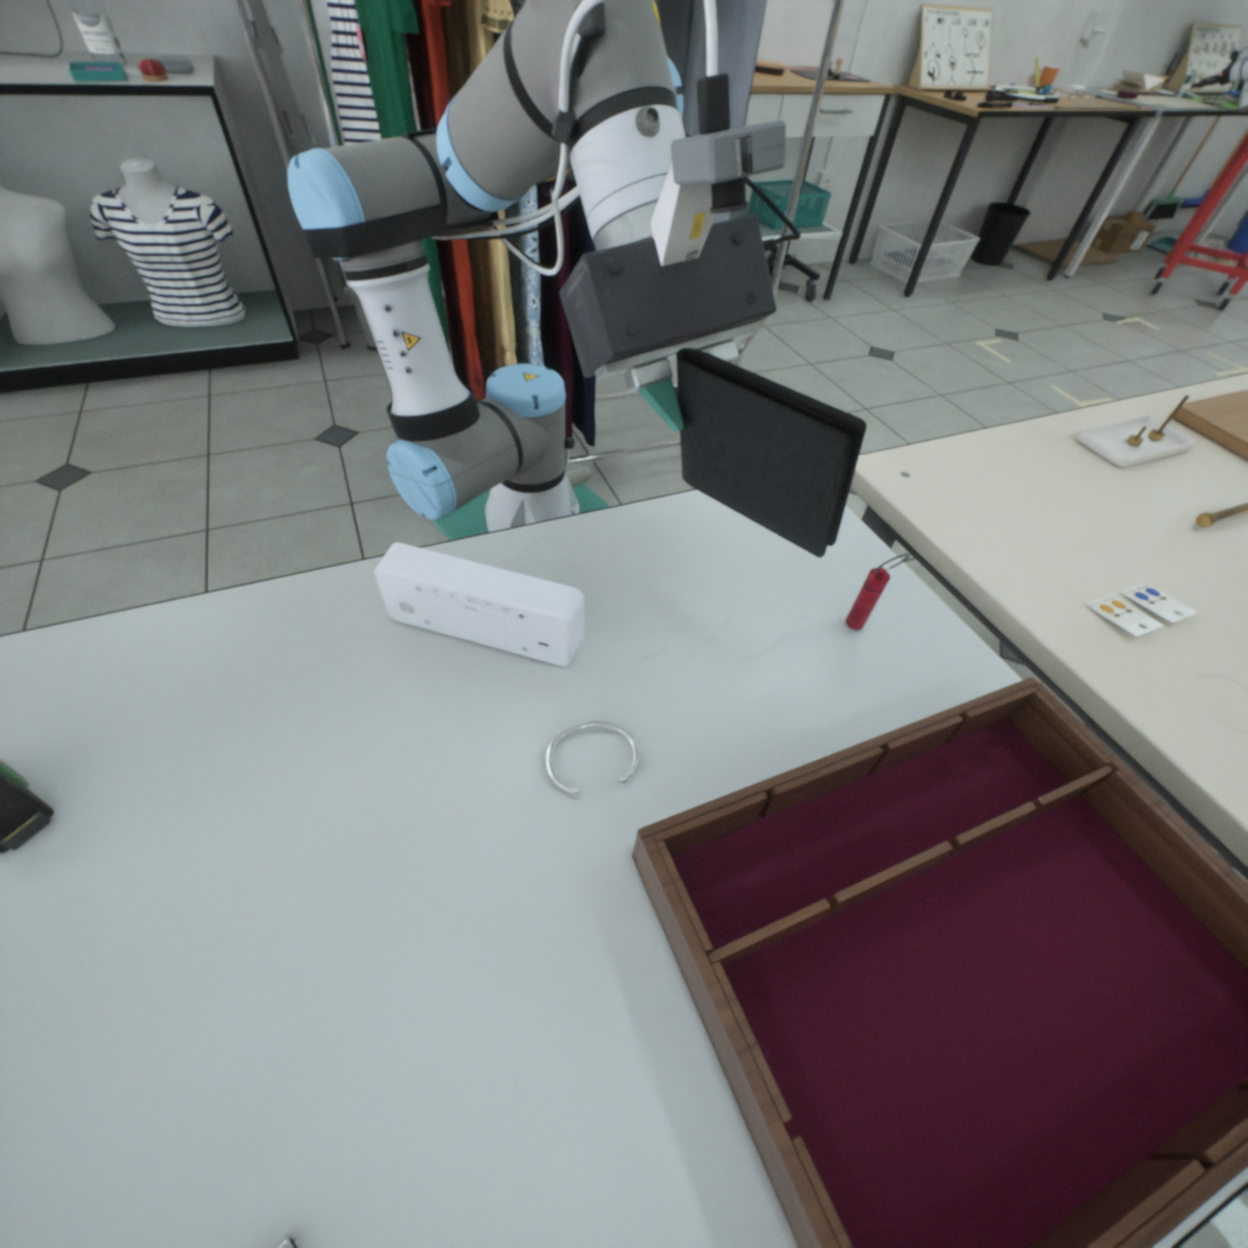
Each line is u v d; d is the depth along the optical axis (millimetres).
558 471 773
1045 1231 284
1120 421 785
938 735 430
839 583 572
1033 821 419
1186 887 384
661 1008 337
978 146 3501
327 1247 270
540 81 327
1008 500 677
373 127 2086
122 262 2416
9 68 1781
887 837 405
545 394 690
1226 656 542
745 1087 291
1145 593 585
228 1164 285
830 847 398
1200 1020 345
